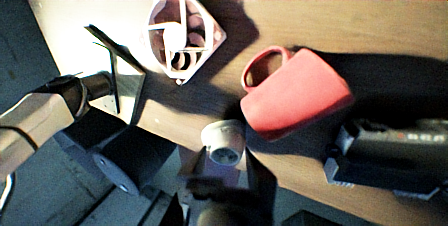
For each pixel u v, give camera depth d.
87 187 2.115
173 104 0.307
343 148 0.165
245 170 0.318
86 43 0.304
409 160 0.133
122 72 0.301
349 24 0.131
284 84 0.134
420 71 0.122
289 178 0.273
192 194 0.132
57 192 1.677
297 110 0.130
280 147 0.246
